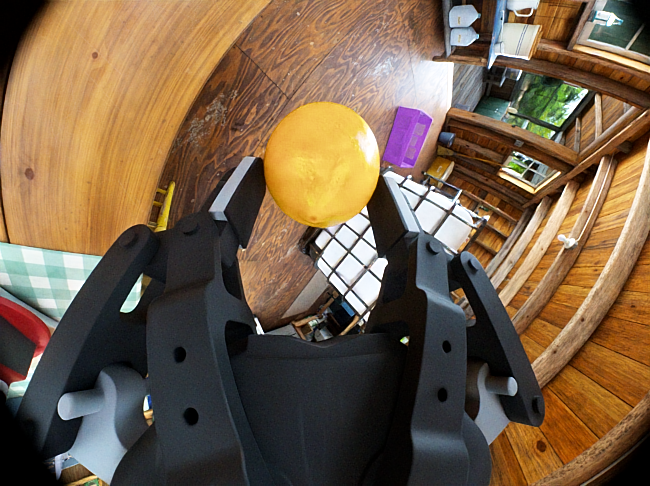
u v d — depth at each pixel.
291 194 0.053
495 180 2.497
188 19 0.071
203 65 0.107
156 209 0.614
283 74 0.641
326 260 1.368
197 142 0.597
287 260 1.656
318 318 3.577
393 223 0.058
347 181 0.051
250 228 0.061
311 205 0.051
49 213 0.061
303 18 0.492
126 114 0.086
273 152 0.052
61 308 0.088
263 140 0.809
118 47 0.050
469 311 2.023
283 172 0.051
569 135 1.673
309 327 3.157
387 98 1.159
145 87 0.085
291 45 0.561
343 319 3.150
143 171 0.125
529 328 0.883
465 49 1.083
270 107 0.717
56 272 0.078
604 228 0.572
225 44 0.105
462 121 2.026
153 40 0.065
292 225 1.394
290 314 2.666
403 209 0.057
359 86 0.940
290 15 0.457
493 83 2.116
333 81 0.817
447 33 0.830
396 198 0.061
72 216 0.082
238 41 0.435
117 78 0.064
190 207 0.742
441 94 1.614
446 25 0.766
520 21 0.527
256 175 0.060
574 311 0.571
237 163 0.792
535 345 0.722
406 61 0.997
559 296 0.767
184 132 0.534
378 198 0.073
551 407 0.343
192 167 0.644
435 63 1.191
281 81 0.660
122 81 0.068
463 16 0.644
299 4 0.436
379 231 0.069
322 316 3.725
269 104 0.704
